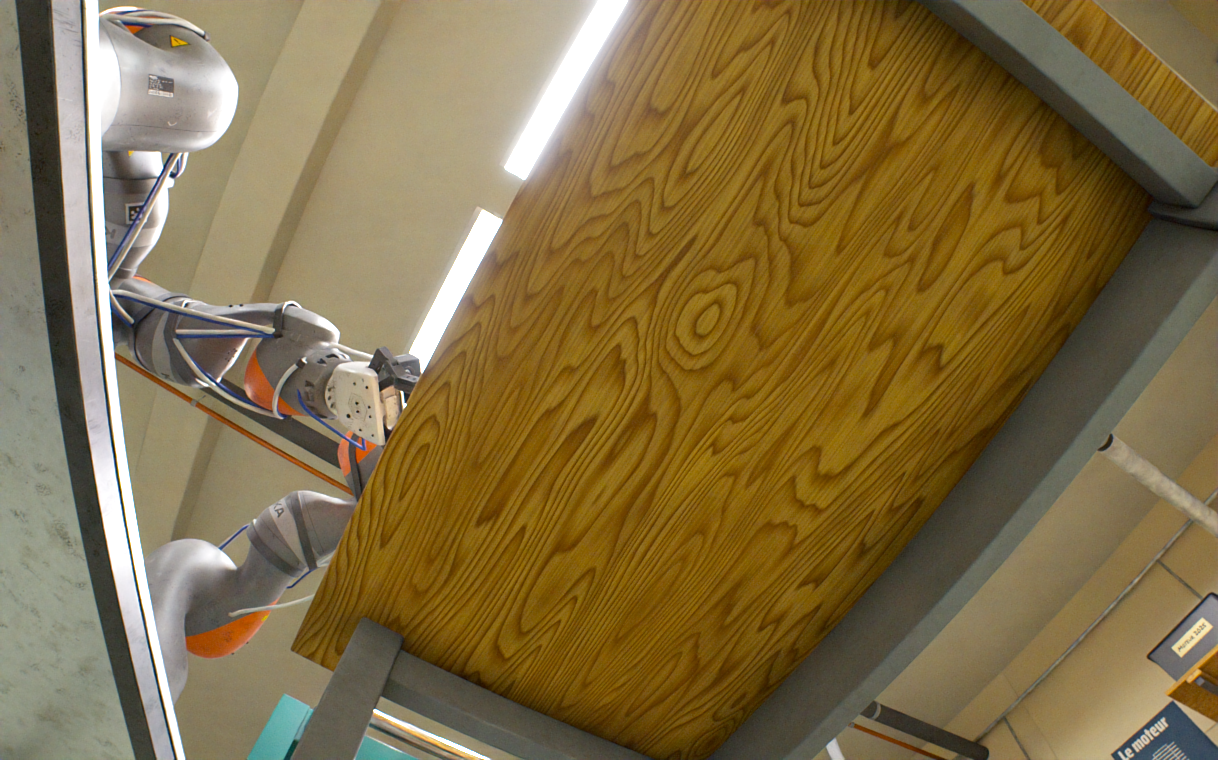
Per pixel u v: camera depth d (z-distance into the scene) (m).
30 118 0.493
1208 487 3.140
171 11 2.672
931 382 0.529
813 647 0.620
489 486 0.568
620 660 0.628
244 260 2.828
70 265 0.539
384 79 2.778
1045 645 3.606
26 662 0.748
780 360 0.526
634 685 0.639
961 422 0.540
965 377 0.527
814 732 0.554
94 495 0.615
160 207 0.940
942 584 0.512
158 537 3.339
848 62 0.451
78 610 0.713
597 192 0.487
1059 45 0.395
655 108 0.467
